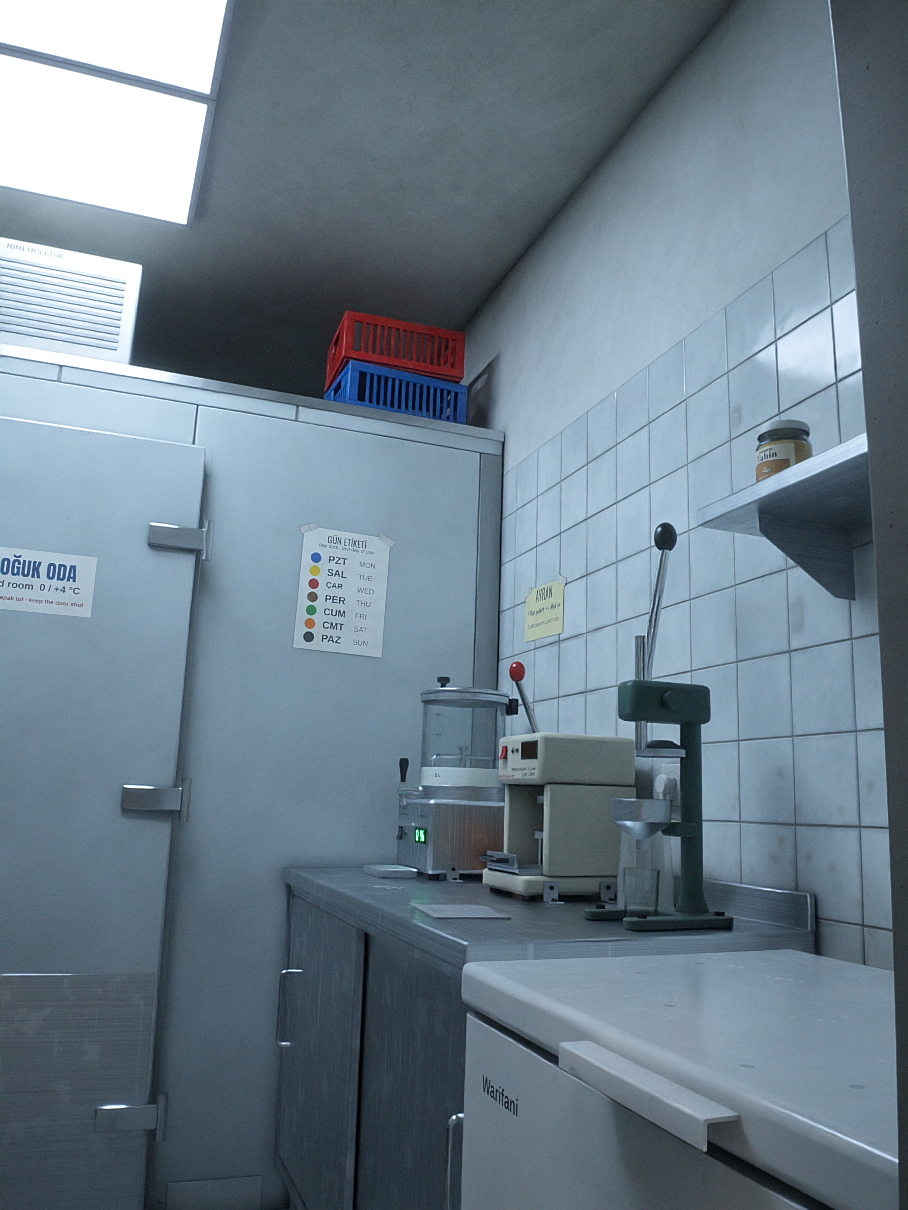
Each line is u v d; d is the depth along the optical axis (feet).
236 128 8.104
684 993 3.520
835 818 4.900
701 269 6.663
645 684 5.267
